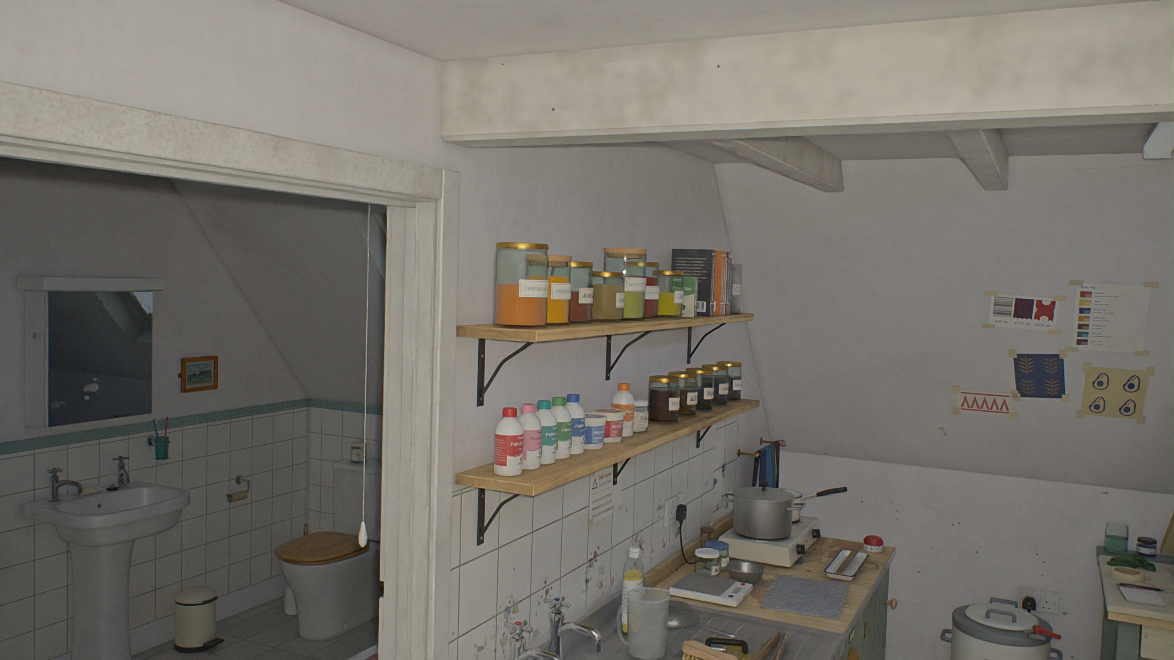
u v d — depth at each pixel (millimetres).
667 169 2890
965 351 3428
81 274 4093
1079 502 3669
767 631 2573
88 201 4105
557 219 2270
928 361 3524
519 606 2186
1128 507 3596
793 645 2480
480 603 2031
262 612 5026
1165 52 1290
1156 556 3501
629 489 2734
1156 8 1292
